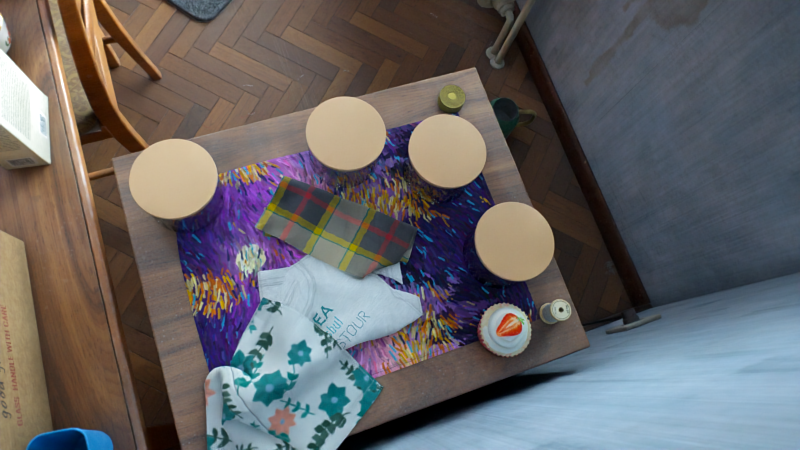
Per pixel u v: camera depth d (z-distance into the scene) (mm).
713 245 1269
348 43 1743
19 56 819
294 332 700
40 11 842
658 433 346
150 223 745
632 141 1433
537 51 1731
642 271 1550
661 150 1342
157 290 723
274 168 784
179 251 739
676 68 1223
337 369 718
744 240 1181
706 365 501
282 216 762
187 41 1682
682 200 1323
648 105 1340
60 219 763
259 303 733
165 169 685
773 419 297
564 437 420
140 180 678
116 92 1613
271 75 1684
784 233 1083
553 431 453
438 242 783
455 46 1785
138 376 1419
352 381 718
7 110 681
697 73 1172
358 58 1733
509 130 1636
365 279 750
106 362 722
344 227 770
